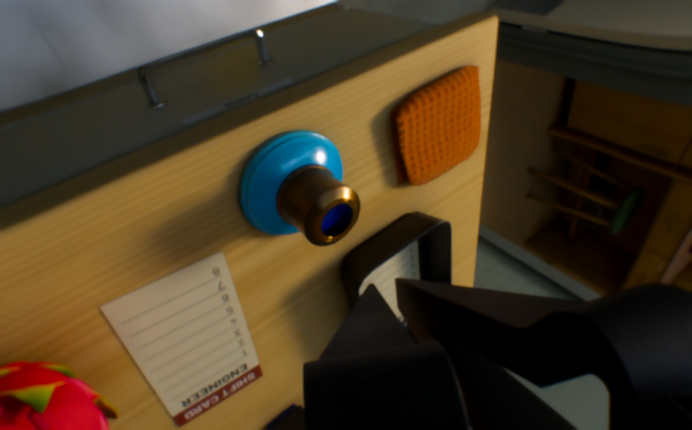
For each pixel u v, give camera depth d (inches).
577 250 112.85
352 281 14.47
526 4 59.88
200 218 10.87
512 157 89.58
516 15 59.06
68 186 9.26
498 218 99.81
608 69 52.43
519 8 59.73
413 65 12.90
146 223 10.04
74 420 8.17
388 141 13.85
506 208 99.84
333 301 16.31
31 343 9.70
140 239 10.14
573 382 20.71
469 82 13.87
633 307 2.27
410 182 14.76
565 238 116.83
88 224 9.21
